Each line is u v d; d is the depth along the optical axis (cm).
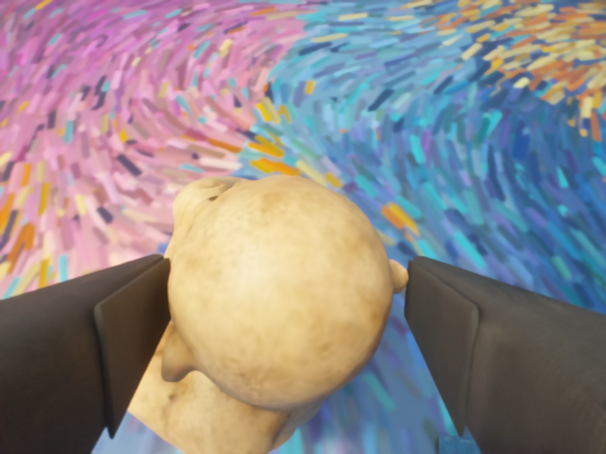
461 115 37.9
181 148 36.4
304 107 38.6
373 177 34.7
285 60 41.7
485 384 6.2
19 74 41.4
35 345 5.0
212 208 8.4
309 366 7.4
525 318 5.8
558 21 44.5
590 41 42.9
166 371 8.1
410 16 45.0
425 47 42.5
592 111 38.1
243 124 37.7
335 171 35.0
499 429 5.8
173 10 46.0
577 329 5.2
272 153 36.0
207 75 40.8
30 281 30.5
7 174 35.3
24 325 5.2
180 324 7.9
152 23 45.0
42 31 44.7
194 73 41.0
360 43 42.9
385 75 40.5
